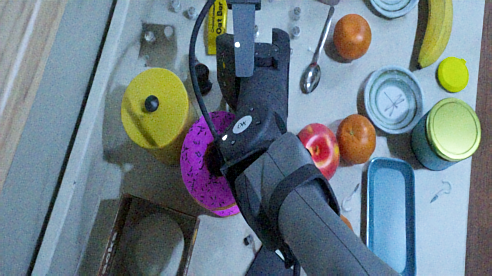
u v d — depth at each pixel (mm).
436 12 744
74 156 630
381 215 691
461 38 768
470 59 759
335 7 783
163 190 707
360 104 740
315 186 367
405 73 730
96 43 683
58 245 609
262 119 453
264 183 381
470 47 764
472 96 743
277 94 530
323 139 657
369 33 722
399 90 734
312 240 297
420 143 677
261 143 438
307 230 308
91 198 680
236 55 549
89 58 670
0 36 188
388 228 687
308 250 297
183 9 782
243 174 402
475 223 1572
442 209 700
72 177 623
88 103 648
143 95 614
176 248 669
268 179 381
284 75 580
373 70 755
